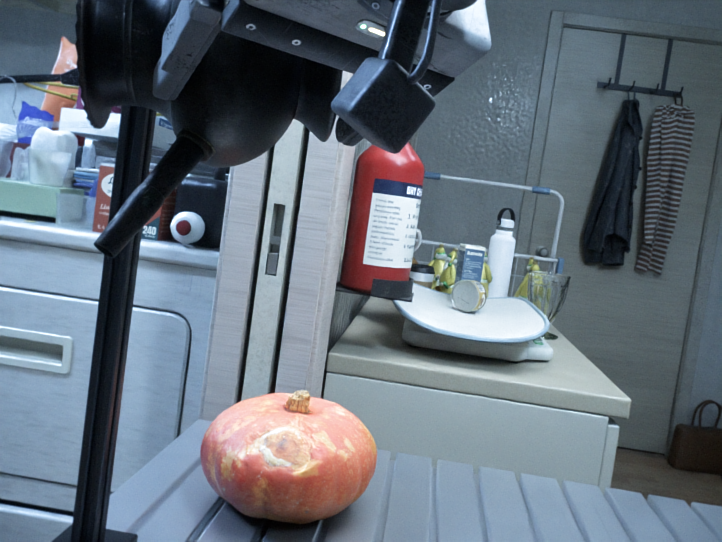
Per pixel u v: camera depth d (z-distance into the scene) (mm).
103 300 506
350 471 619
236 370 909
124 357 523
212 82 334
